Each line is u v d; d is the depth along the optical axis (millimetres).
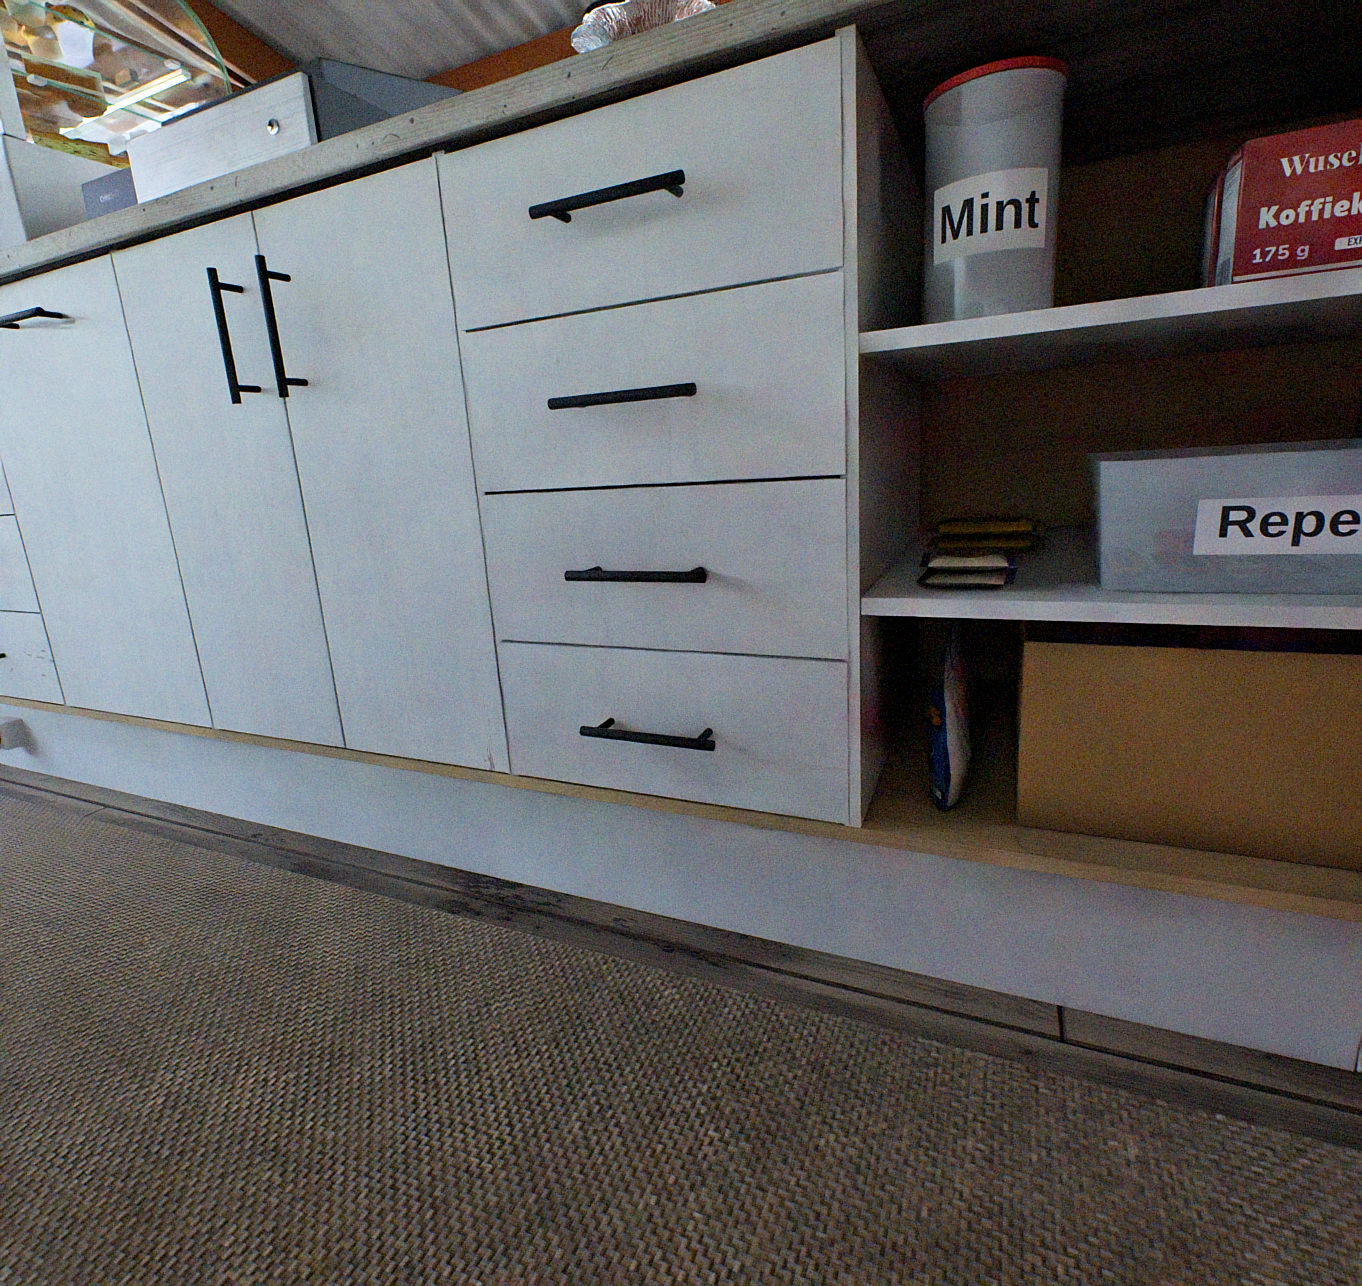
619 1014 833
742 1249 580
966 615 706
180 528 1173
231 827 1360
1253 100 849
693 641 829
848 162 655
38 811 1472
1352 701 633
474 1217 620
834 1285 551
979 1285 543
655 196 733
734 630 804
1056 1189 607
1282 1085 691
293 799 1305
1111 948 767
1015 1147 645
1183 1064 721
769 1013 818
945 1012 812
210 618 1193
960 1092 703
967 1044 764
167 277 1054
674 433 782
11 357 1261
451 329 871
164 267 1052
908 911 855
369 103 989
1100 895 759
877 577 838
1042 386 1101
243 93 1000
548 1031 816
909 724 1068
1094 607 658
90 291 1133
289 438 1025
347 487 999
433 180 835
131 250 1073
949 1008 813
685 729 859
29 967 990
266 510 1078
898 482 971
